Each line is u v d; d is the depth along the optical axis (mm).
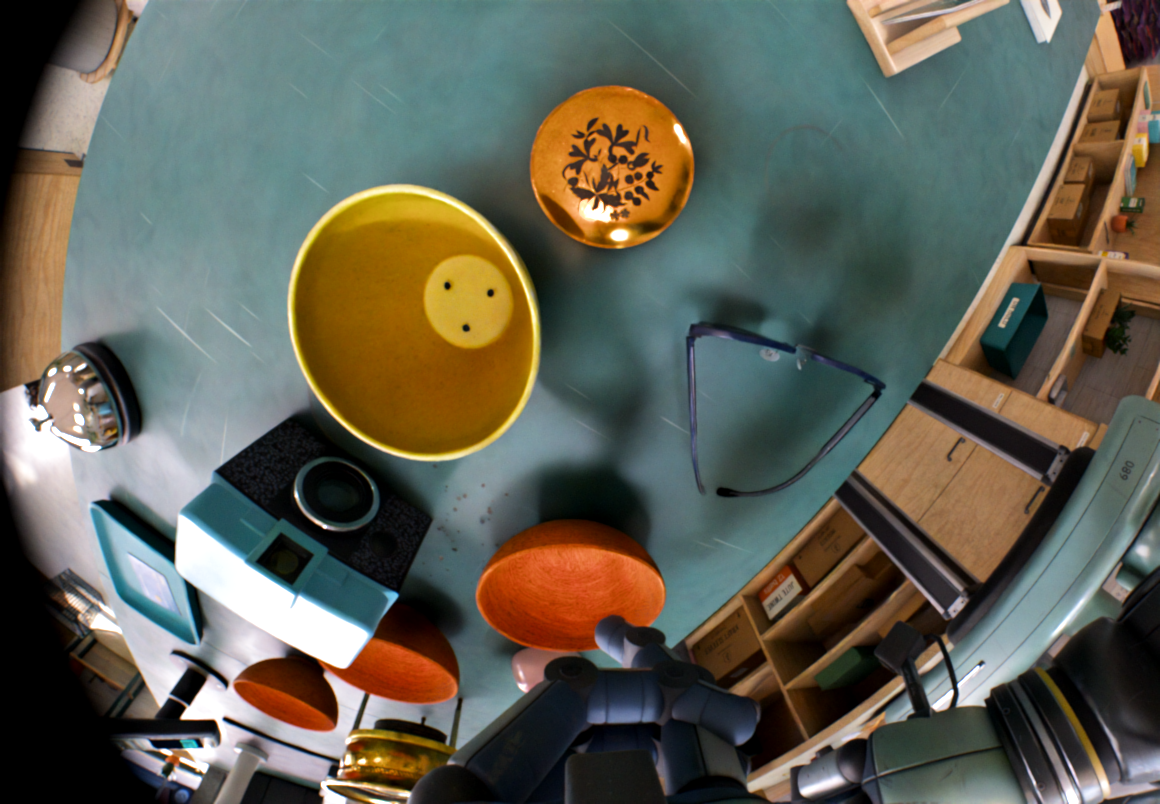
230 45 70
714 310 201
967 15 128
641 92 145
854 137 194
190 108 70
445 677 186
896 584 1438
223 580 70
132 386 83
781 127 179
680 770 55
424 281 144
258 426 130
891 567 1255
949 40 178
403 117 122
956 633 452
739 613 1553
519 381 131
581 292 176
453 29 116
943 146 216
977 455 1083
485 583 159
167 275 86
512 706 59
